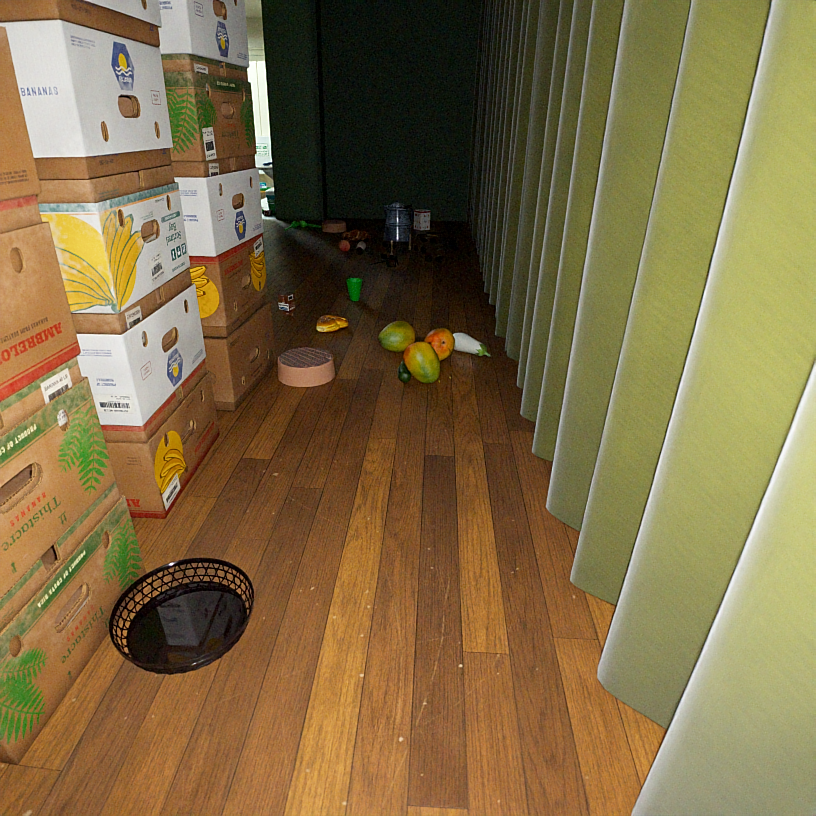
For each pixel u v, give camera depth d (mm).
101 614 936
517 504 1332
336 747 796
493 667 925
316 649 950
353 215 5270
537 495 1366
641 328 806
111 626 924
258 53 10114
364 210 5243
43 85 852
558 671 919
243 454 1505
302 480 1403
